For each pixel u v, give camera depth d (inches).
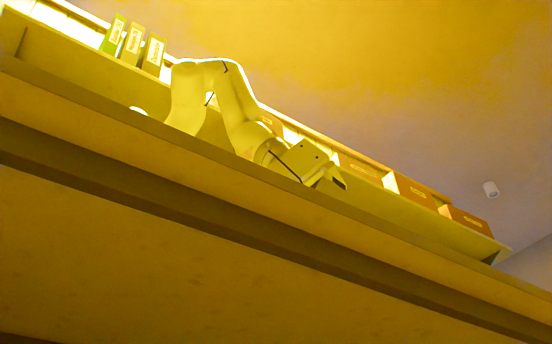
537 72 103.71
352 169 69.06
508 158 123.36
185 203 23.40
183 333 36.73
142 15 89.37
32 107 20.16
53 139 21.17
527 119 113.69
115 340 36.95
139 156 22.55
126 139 21.72
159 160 22.81
